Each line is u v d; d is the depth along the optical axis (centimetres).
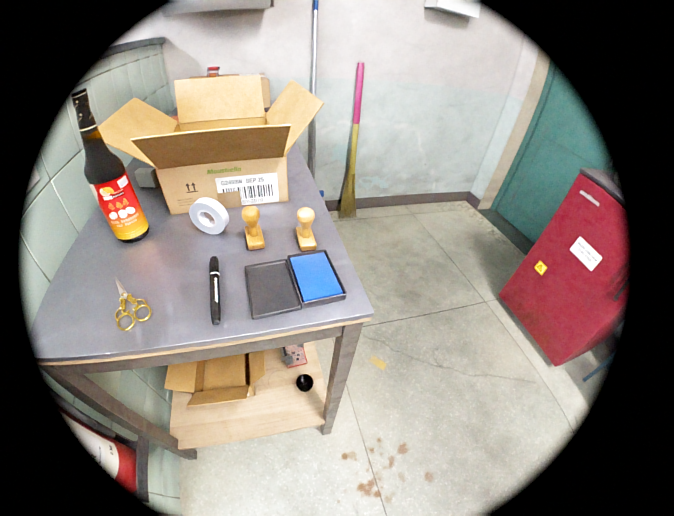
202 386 85.8
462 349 123.1
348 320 39.4
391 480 83.5
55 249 44.5
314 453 89.4
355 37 129.8
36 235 38.9
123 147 44.7
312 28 122.9
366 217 202.5
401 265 164.6
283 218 56.6
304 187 67.3
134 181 66.7
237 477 81.8
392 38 133.3
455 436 94.5
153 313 37.2
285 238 51.6
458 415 100.5
